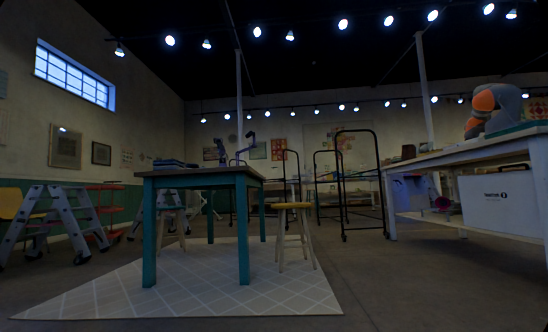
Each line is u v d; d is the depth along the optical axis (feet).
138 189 16.889
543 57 20.758
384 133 24.055
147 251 4.553
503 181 3.876
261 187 8.406
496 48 19.157
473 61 20.990
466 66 21.805
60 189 6.687
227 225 13.480
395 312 3.183
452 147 4.862
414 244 6.814
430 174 22.478
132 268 5.817
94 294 4.319
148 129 18.665
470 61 20.958
